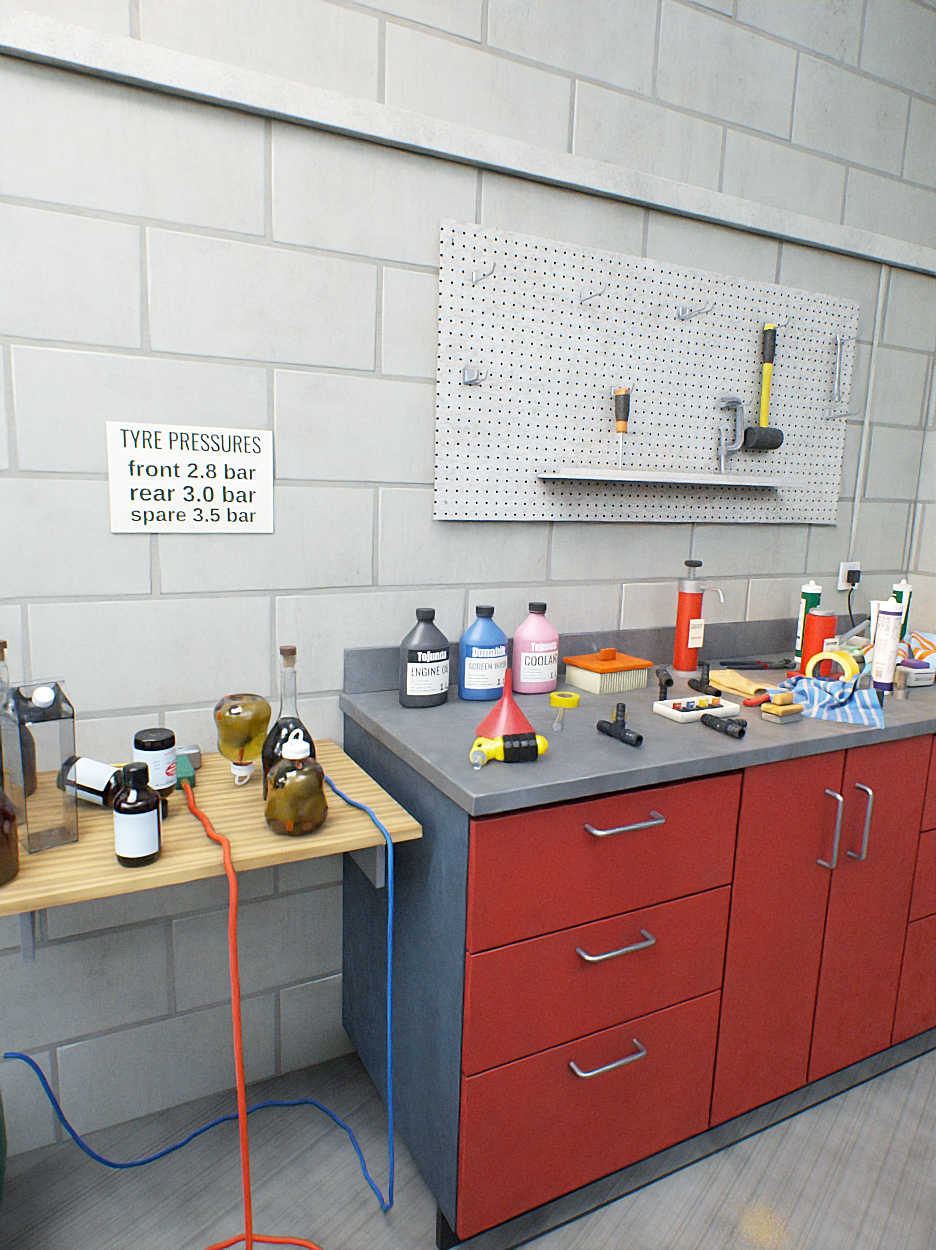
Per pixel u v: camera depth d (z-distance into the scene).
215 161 1.471
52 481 1.438
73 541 1.469
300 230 1.558
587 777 1.301
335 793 1.456
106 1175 1.578
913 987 1.888
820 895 1.663
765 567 2.298
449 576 1.836
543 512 1.894
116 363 1.452
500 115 1.706
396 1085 1.594
